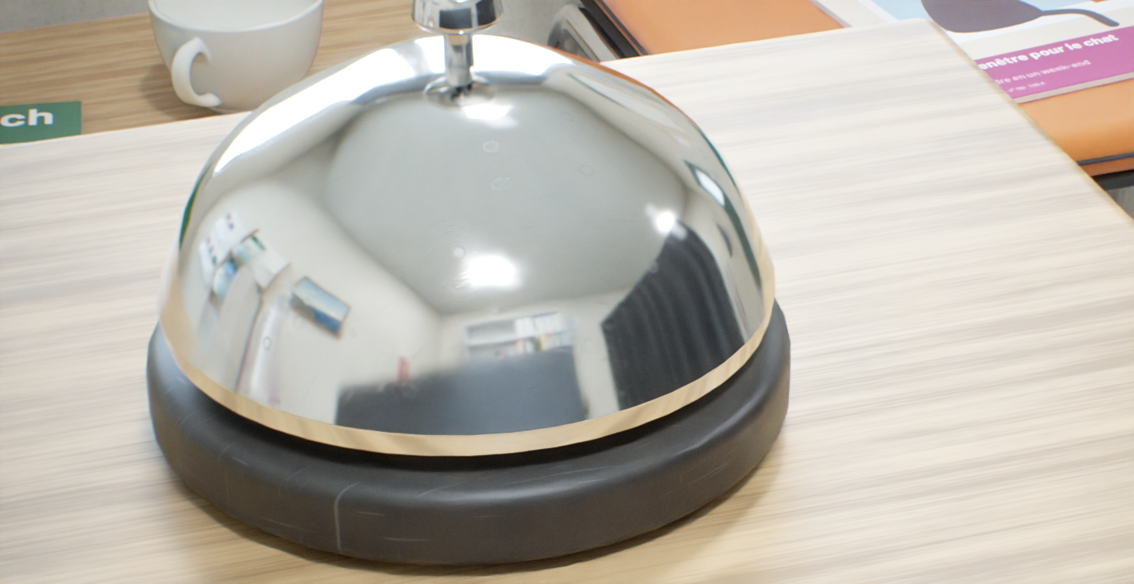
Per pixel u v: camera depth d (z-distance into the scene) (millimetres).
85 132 2098
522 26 2403
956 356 462
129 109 2127
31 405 450
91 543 420
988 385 455
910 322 470
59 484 432
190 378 421
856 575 414
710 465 420
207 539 421
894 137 522
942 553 419
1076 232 494
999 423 446
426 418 404
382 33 2230
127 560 417
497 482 408
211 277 416
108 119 2114
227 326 413
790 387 455
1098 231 495
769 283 434
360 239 405
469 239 404
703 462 419
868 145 520
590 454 413
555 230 407
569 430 407
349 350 404
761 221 497
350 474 410
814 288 479
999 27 2063
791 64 546
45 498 429
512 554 411
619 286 408
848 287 479
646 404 411
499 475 409
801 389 454
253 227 413
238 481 416
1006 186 508
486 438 405
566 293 405
